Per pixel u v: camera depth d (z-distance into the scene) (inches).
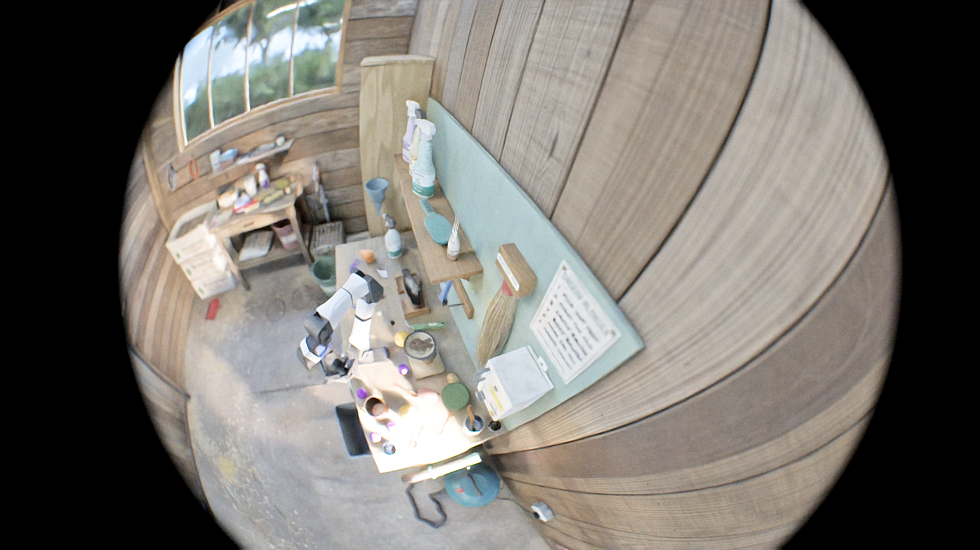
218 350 42.60
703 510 7.01
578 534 22.11
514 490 45.35
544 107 15.41
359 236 98.17
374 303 31.58
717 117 6.51
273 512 18.45
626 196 11.92
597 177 13.29
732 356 7.73
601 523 17.01
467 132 26.34
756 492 4.16
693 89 6.90
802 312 4.65
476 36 20.61
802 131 3.32
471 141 24.97
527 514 43.43
